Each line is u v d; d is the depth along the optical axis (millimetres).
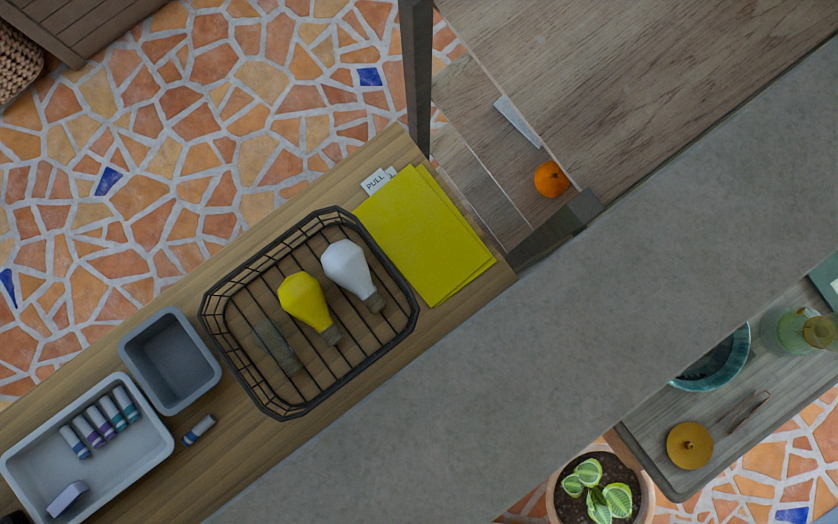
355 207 925
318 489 559
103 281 2378
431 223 919
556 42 802
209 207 2403
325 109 2436
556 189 1087
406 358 906
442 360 569
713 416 1510
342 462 562
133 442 892
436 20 2466
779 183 584
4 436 896
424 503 559
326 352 907
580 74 799
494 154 1136
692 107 795
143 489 890
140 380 854
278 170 2414
